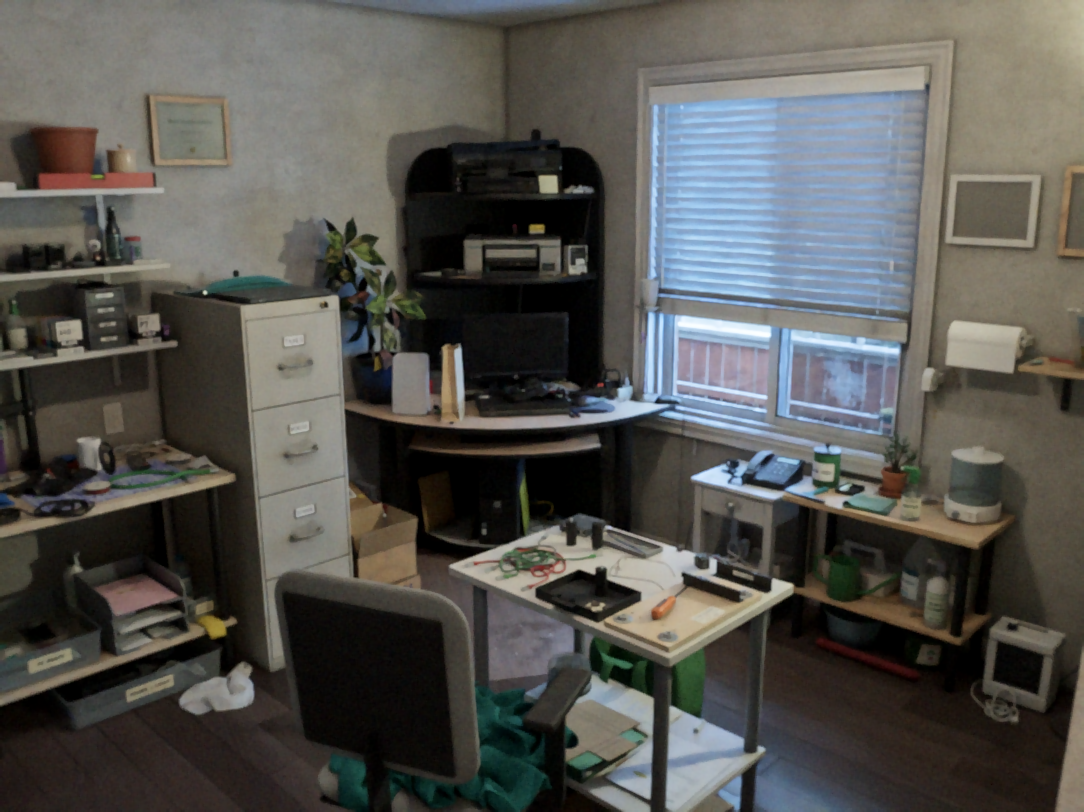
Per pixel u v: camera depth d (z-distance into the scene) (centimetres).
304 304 326.2
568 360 456.8
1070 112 295.7
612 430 455.9
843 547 364.9
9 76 309.1
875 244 350.8
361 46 404.0
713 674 338.5
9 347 317.4
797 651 354.4
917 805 264.7
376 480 448.5
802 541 355.0
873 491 354.3
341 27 395.5
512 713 222.4
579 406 413.1
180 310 340.5
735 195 389.1
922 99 329.8
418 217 430.6
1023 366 298.9
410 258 431.3
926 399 345.6
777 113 368.7
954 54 317.3
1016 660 314.7
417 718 177.1
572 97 437.6
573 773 242.4
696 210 402.1
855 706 316.4
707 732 263.7
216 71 360.2
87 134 310.2
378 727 181.8
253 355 315.4
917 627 326.8
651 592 240.5
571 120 440.5
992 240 317.5
